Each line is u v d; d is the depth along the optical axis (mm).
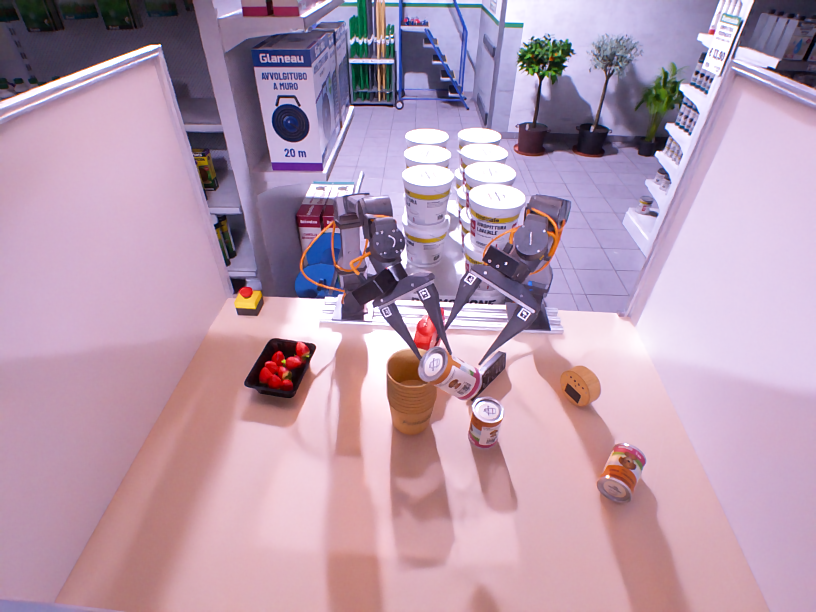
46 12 1734
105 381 920
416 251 2875
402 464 1026
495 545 888
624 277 3113
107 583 824
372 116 5891
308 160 1836
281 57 1584
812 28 1996
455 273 2908
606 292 2978
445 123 5684
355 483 989
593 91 4878
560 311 1451
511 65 4743
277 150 1811
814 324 738
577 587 828
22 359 718
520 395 1184
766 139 864
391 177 4378
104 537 890
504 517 932
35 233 731
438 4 5901
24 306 717
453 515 935
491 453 1049
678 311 1156
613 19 4419
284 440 1073
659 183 3256
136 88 967
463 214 2906
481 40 5816
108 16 1743
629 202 4013
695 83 2828
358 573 847
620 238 3522
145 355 1055
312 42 1662
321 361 1274
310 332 1367
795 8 2231
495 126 5174
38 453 756
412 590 825
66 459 821
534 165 4646
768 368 838
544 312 1406
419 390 957
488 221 2408
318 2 1776
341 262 1278
